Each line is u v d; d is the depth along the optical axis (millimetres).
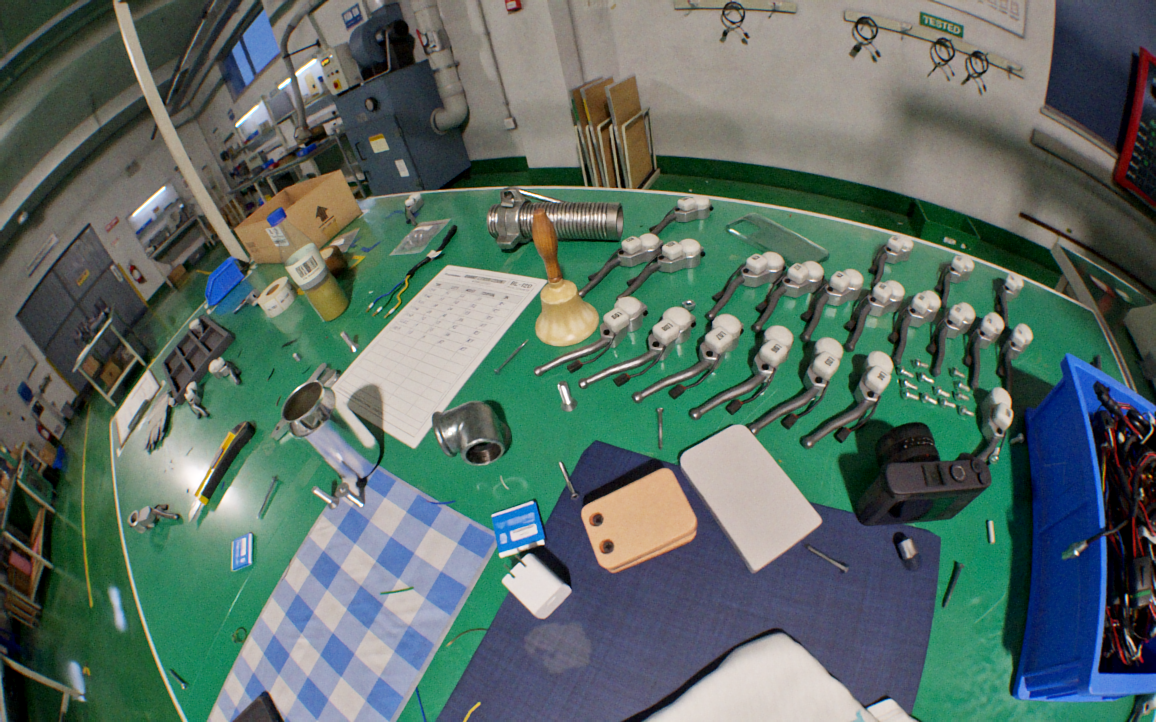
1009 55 759
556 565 310
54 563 1081
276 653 265
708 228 598
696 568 287
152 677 714
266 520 379
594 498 345
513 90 2261
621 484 349
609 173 2309
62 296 2742
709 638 248
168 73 2454
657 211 658
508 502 358
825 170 2017
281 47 2226
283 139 3848
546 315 472
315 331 625
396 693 244
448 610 294
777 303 463
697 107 2117
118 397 2589
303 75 2942
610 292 530
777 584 263
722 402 377
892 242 461
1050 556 158
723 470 327
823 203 2073
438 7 2072
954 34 918
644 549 271
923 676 172
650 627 263
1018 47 679
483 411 364
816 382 356
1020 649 138
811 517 281
